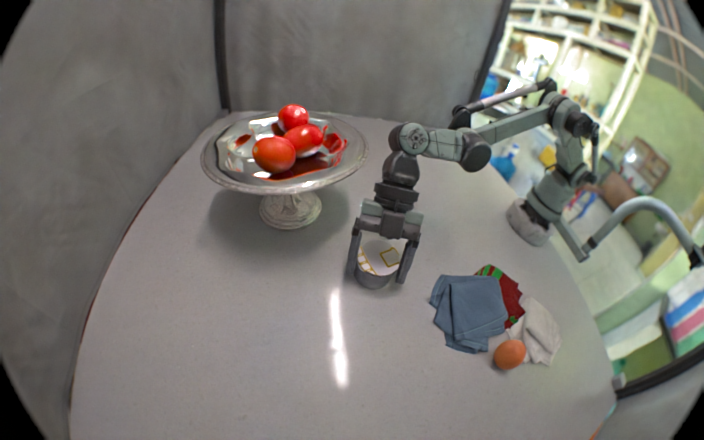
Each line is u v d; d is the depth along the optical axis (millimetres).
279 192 206
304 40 563
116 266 214
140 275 224
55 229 98
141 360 143
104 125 184
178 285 237
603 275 1369
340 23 540
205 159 227
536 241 412
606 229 253
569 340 244
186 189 375
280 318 246
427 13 518
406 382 208
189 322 207
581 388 167
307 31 541
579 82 3470
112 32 121
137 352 148
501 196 558
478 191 549
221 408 145
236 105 686
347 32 564
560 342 230
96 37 94
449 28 555
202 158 228
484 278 293
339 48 604
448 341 248
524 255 396
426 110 800
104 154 197
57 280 92
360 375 211
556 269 377
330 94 727
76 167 138
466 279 305
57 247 100
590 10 578
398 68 674
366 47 609
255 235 332
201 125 547
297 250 327
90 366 91
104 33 105
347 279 306
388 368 220
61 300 91
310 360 215
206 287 249
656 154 1565
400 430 162
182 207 340
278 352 214
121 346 140
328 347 231
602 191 1405
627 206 204
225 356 193
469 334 246
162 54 276
